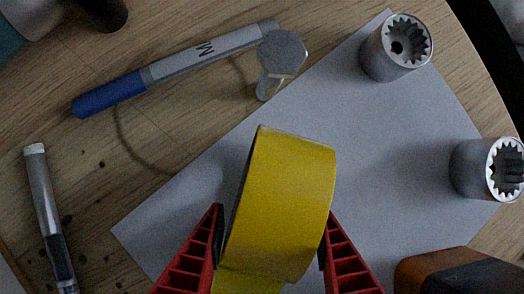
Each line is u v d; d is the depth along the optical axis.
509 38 0.247
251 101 0.233
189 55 0.218
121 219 0.227
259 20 0.235
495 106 0.242
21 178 0.224
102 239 0.225
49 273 0.223
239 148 0.231
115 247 0.226
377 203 0.234
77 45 0.228
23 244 0.222
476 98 0.241
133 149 0.228
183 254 0.153
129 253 0.226
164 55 0.231
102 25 0.214
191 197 0.229
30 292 0.219
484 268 0.182
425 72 0.239
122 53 0.230
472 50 0.243
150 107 0.230
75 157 0.226
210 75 0.232
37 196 0.209
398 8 0.240
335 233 0.166
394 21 0.198
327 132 0.234
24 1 0.178
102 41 0.229
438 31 0.241
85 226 0.225
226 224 0.229
